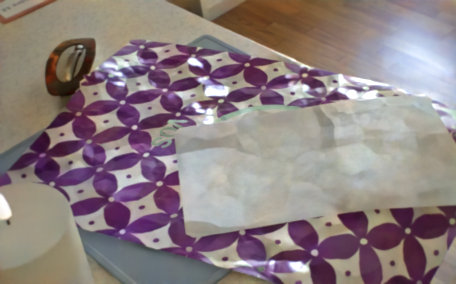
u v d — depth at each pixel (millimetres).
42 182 730
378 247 655
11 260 527
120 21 922
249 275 631
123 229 675
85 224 684
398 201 670
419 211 677
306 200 676
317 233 651
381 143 718
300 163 711
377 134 728
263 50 850
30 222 551
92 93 812
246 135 746
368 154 710
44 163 749
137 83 823
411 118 741
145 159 738
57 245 536
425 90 1947
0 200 536
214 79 816
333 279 632
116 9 942
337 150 718
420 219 676
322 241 645
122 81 825
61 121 789
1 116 815
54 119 793
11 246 537
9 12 956
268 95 788
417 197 674
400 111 750
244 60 833
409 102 761
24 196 571
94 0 962
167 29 900
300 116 757
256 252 642
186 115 779
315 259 635
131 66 843
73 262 556
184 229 669
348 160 707
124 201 701
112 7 946
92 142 764
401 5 2226
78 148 760
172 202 694
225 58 840
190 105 789
